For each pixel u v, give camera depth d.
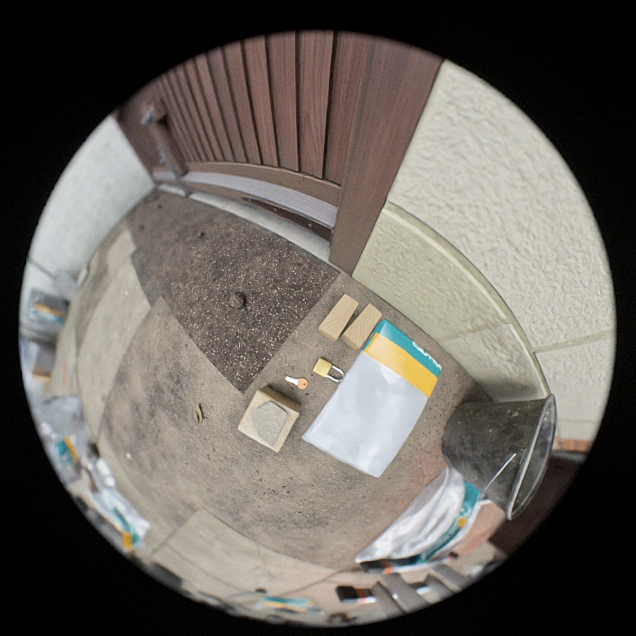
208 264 0.403
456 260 0.178
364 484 0.269
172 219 0.475
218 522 0.198
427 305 0.297
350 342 0.327
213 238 0.433
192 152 0.285
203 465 0.258
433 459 0.283
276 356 0.348
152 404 0.284
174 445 0.261
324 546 0.196
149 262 0.404
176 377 0.316
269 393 0.281
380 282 0.347
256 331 0.357
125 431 0.237
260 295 0.380
